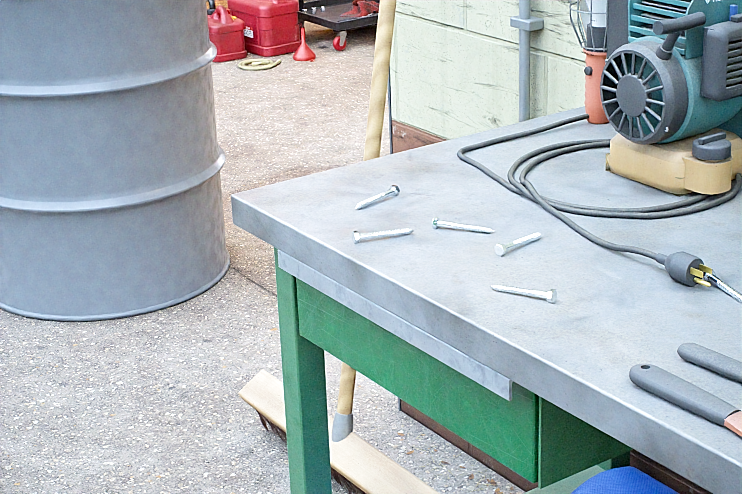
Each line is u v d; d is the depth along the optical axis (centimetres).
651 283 139.1
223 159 341.7
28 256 320.9
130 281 323.0
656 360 123.3
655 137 159.8
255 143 448.6
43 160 310.1
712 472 109.3
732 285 137.9
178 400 285.7
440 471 255.9
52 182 311.8
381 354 154.8
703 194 160.1
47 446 270.0
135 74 307.4
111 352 308.0
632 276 140.9
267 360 301.4
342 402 244.0
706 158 157.9
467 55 231.4
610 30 167.3
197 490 252.9
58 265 319.5
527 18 213.3
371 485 234.1
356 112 477.5
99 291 321.9
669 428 112.3
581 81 209.4
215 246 340.9
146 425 276.3
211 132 333.7
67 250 317.8
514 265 144.7
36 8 296.9
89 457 265.4
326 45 570.4
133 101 309.2
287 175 417.4
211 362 301.5
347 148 440.0
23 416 281.7
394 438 267.9
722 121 164.1
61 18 297.8
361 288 148.0
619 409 116.9
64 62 301.4
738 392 117.2
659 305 134.1
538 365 125.0
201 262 335.3
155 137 315.1
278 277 172.1
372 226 156.8
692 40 157.1
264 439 269.4
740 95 157.7
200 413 280.2
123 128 310.1
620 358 123.9
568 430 136.1
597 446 139.3
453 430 146.1
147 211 319.3
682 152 161.0
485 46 226.8
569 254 147.0
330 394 285.7
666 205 157.7
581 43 188.4
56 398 288.5
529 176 170.9
